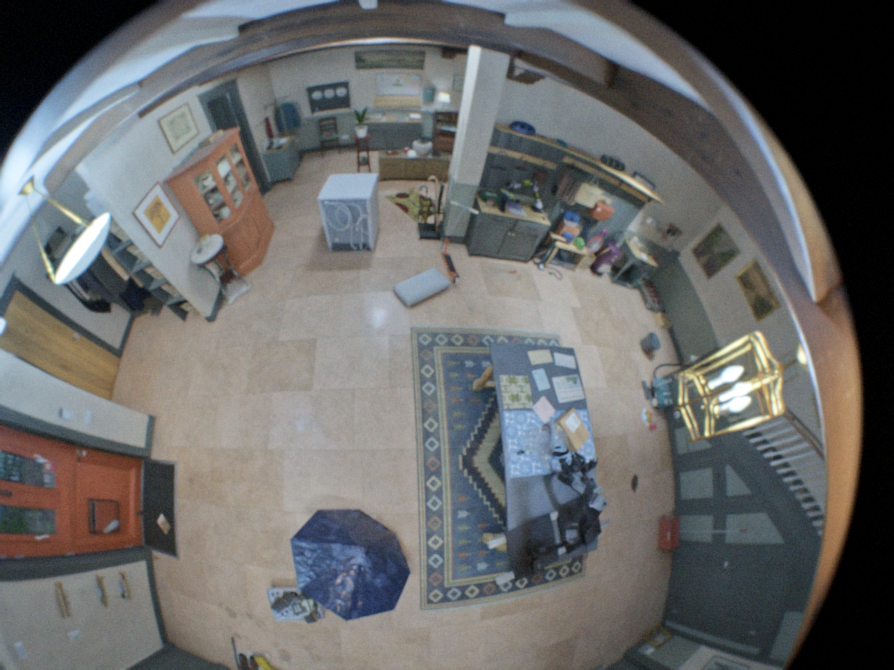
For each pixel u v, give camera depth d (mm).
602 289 3130
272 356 2739
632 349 2867
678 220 1715
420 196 3517
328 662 1921
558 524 1589
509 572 1508
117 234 1234
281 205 3503
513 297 2980
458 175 2166
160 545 2142
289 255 3140
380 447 2506
